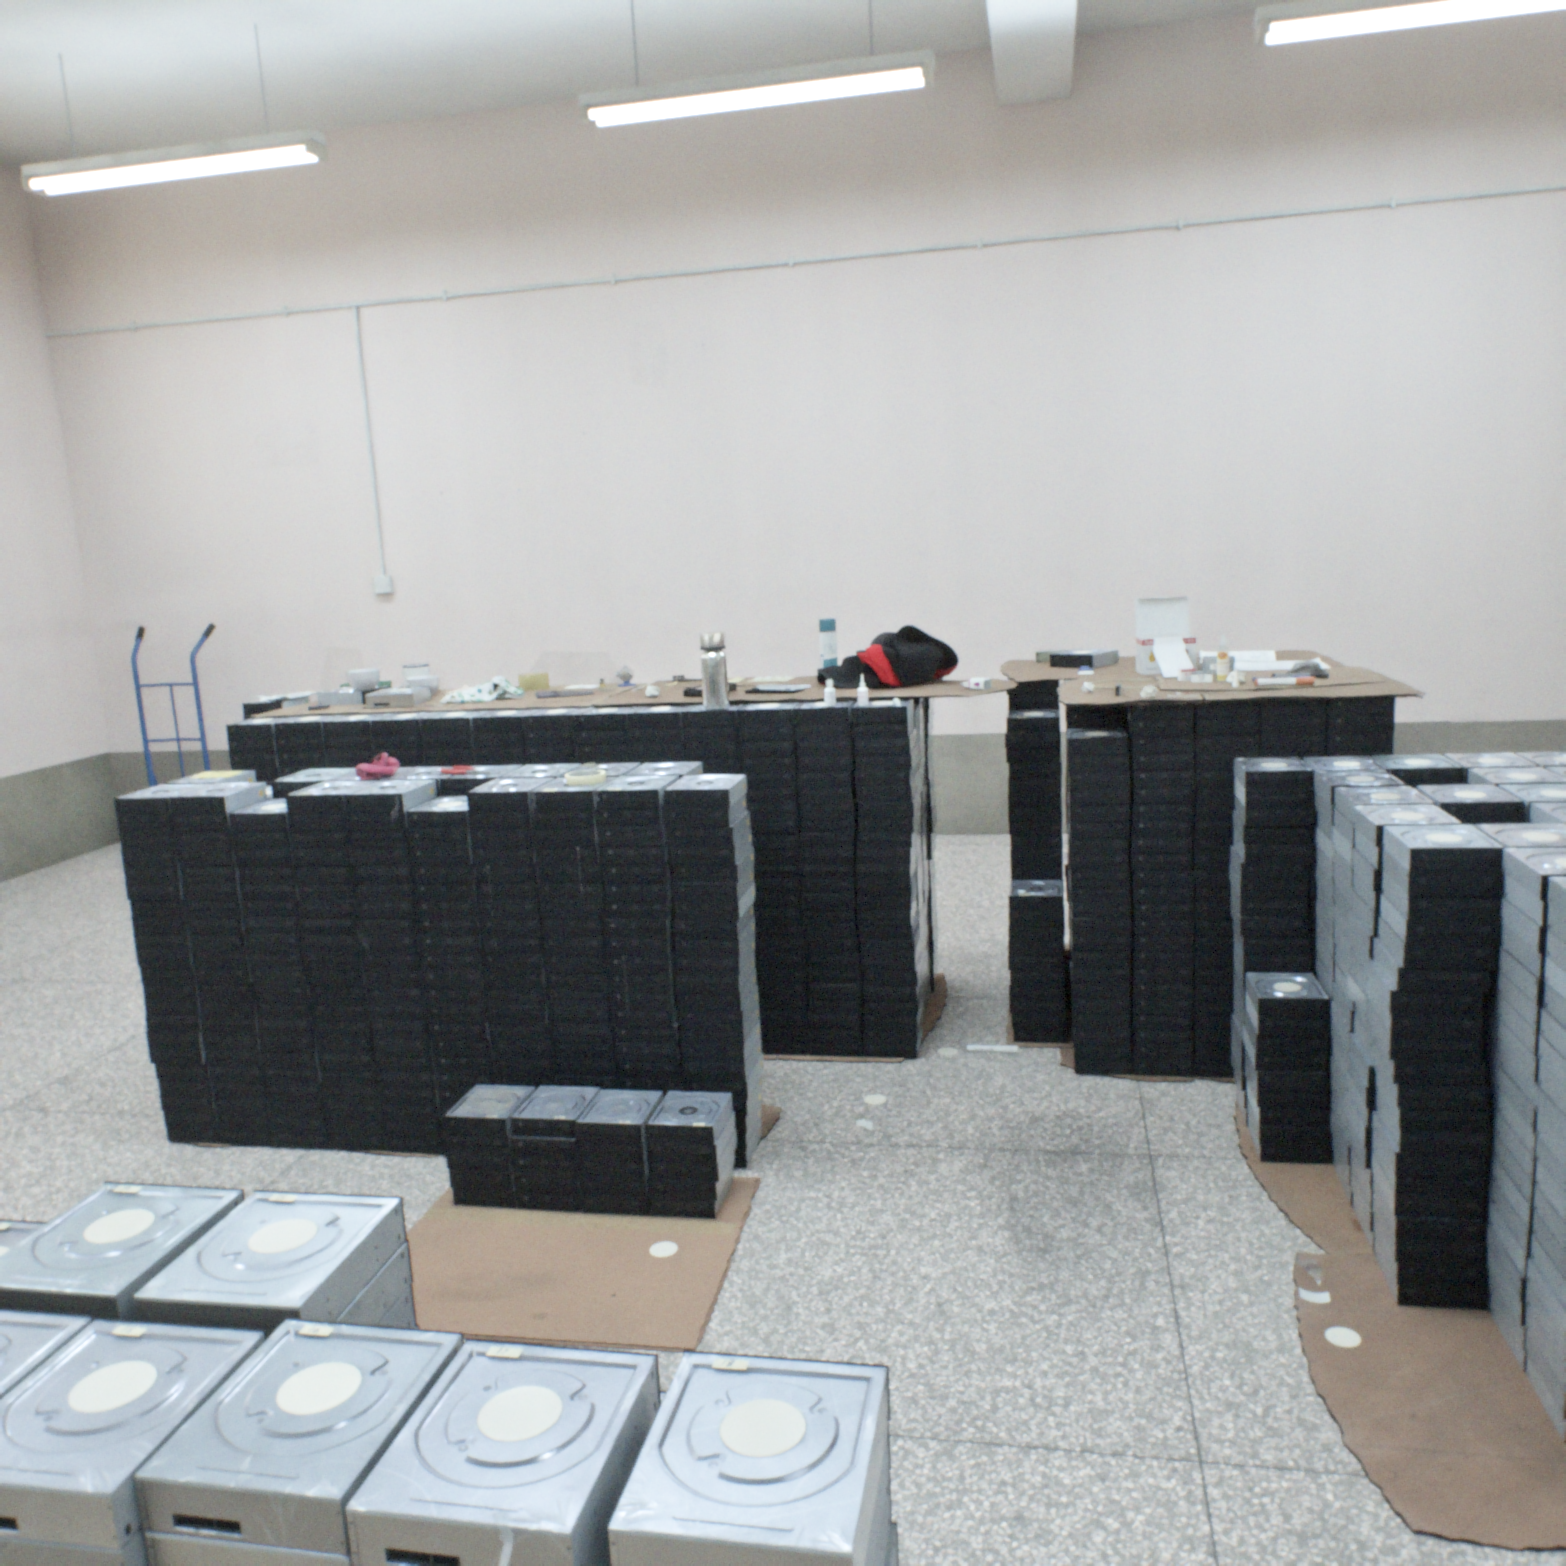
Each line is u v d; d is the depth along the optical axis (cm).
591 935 293.1
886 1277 251.3
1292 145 533.4
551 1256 263.9
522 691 404.5
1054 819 364.8
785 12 501.6
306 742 370.8
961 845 593.1
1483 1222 227.1
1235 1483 192.8
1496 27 511.9
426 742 363.7
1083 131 547.5
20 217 641.4
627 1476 85.6
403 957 303.7
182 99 559.2
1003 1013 384.8
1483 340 533.2
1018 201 557.5
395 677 655.6
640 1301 246.5
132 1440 85.9
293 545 652.9
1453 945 218.8
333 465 640.7
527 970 297.9
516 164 595.9
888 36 531.4
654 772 305.2
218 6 469.0
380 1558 79.1
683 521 612.0
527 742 357.6
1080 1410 210.6
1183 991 328.5
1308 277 541.3
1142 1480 194.5
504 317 610.3
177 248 635.3
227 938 312.0
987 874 540.8
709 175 580.3
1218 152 539.1
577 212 594.6
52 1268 107.8
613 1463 83.0
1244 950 296.6
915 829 352.2
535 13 490.0
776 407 593.7
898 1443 205.2
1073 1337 229.6
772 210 577.9
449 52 523.2
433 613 645.1
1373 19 411.9
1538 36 509.7
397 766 320.3
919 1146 304.2
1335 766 290.1
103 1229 113.7
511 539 630.1
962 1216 272.1
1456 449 542.7
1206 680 336.2
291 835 303.3
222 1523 82.1
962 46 546.8
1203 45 532.8
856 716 338.3
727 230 583.2
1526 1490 187.5
